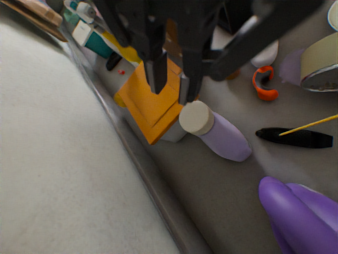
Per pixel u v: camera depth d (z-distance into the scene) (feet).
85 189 0.786
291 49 1.032
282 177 0.892
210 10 0.239
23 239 0.493
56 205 0.637
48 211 0.601
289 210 0.331
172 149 1.348
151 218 0.929
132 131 1.636
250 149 0.917
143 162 1.283
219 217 1.017
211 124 0.542
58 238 0.555
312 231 0.296
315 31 0.981
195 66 0.326
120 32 0.356
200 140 1.227
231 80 1.210
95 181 0.867
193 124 0.533
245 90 1.132
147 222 0.885
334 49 0.646
